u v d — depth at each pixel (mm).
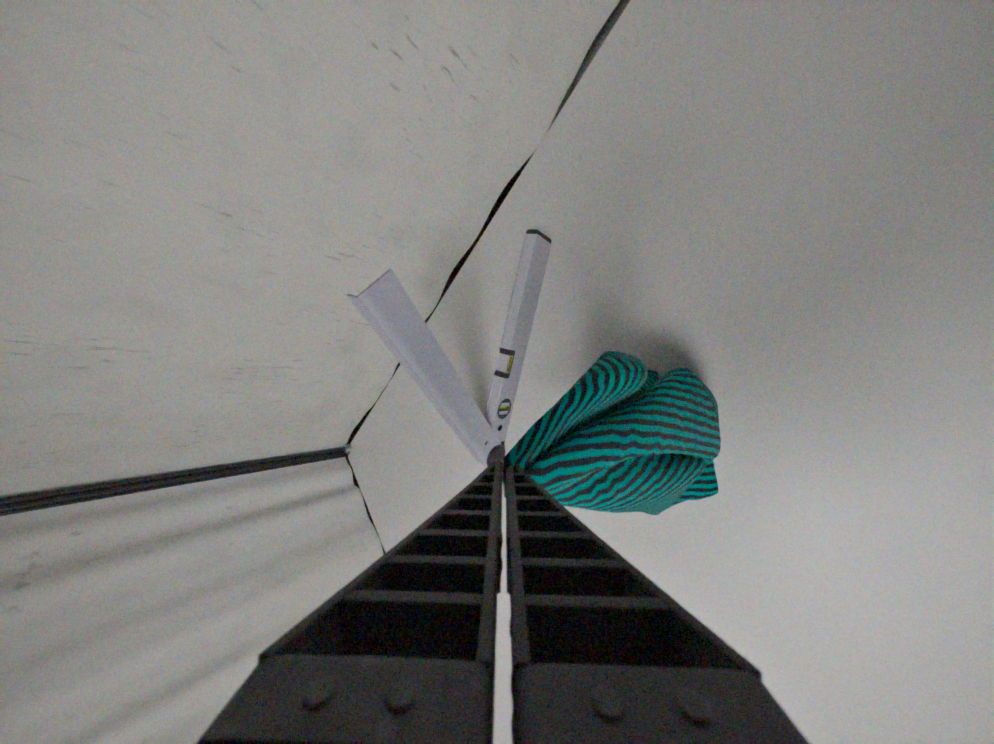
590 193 510
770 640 362
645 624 67
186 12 297
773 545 363
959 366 289
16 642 455
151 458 636
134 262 401
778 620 358
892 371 313
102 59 289
